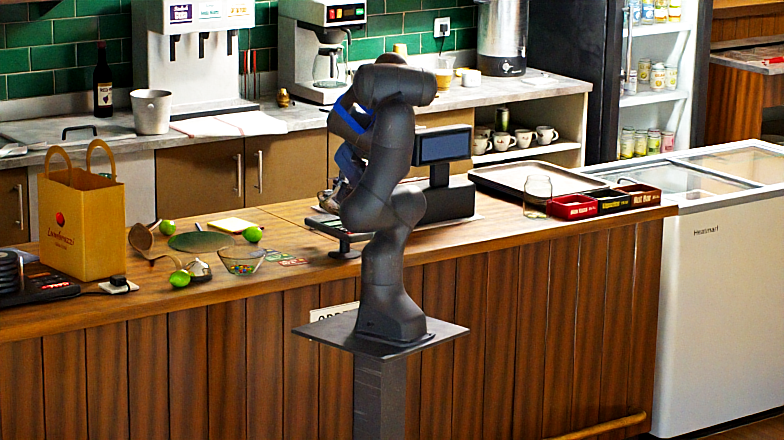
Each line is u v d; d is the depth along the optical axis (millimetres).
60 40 7116
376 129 4601
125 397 4916
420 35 8147
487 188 6068
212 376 5068
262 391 5182
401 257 4729
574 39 8175
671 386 6226
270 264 5190
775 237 6365
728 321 6321
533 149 7973
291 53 7567
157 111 6821
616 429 6081
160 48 7156
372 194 4624
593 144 8169
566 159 8202
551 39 8306
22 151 6484
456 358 5587
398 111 4568
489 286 5599
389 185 4626
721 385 6377
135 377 4920
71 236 5009
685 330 6202
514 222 5677
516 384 5762
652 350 6096
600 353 5953
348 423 5395
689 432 6446
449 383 5594
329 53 7458
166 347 4957
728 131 8813
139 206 6816
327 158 7281
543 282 5729
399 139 4583
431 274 5451
